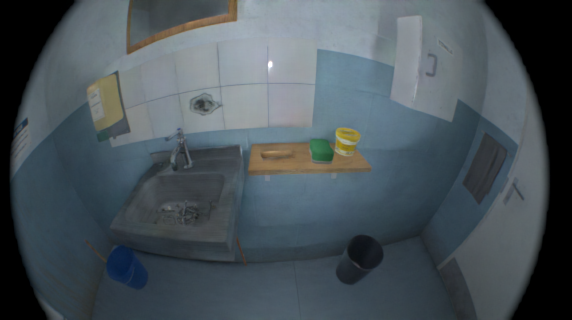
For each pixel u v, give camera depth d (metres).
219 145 0.590
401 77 0.409
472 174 0.620
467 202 0.699
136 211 0.421
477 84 0.369
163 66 0.380
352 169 0.482
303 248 1.060
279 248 1.037
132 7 0.182
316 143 0.510
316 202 0.801
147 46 0.324
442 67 0.292
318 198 0.786
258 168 0.468
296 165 0.482
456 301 0.540
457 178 0.813
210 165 0.569
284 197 0.765
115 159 0.558
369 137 0.607
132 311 0.637
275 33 0.377
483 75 0.310
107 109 0.337
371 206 0.863
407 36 0.302
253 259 1.116
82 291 0.421
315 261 1.154
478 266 0.456
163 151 0.569
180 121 0.507
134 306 0.677
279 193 0.749
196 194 0.576
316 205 0.814
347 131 0.528
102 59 0.273
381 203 0.858
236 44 0.382
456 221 0.797
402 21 0.285
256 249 1.029
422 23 0.214
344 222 0.924
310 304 0.891
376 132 0.594
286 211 0.823
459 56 0.238
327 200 0.799
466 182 0.680
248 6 0.312
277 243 0.997
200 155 0.587
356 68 0.446
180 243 0.338
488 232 0.444
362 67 0.443
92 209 0.756
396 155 0.665
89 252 0.687
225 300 0.896
